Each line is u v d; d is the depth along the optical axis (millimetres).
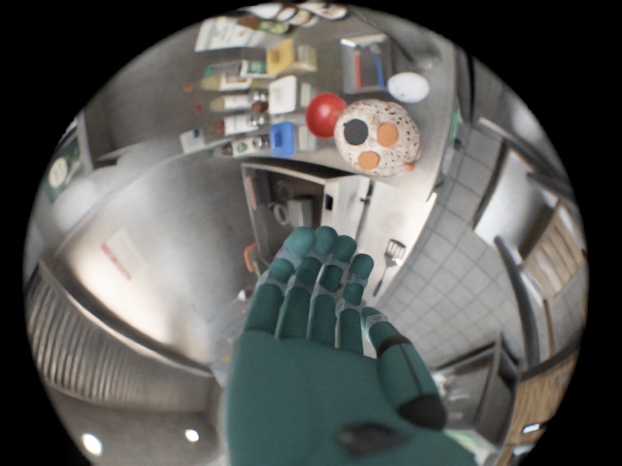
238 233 828
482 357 662
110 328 379
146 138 213
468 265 737
